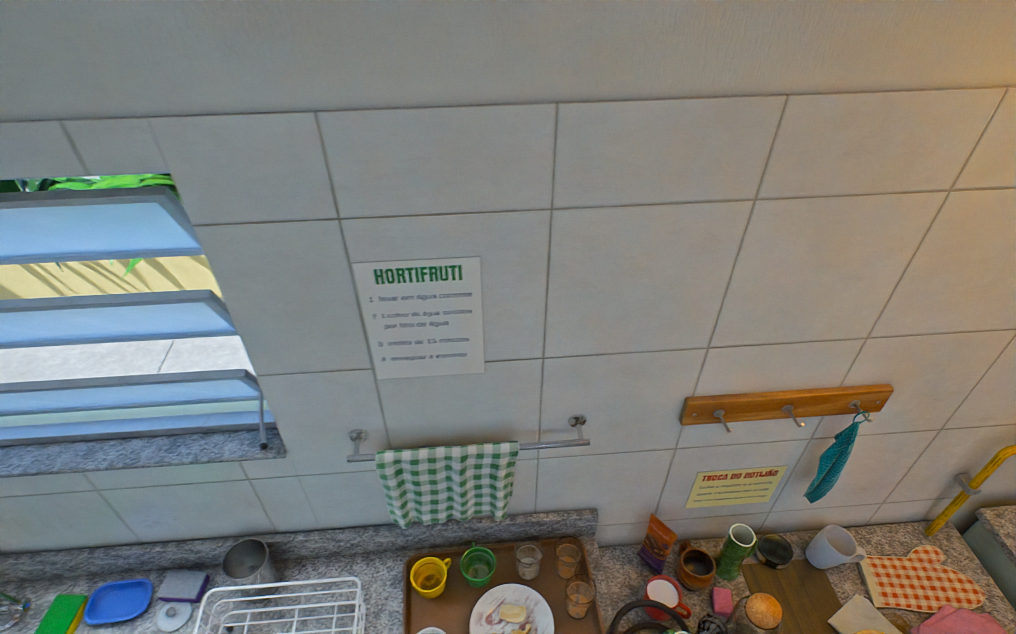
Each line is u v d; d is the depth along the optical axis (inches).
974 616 53.38
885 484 56.36
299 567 54.04
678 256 35.84
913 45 28.76
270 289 34.93
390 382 41.14
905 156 32.52
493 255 34.64
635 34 27.33
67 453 44.87
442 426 44.86
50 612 49.91
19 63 25.97
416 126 29.06
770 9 27.10
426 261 34.46
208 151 29.02
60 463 44.19
